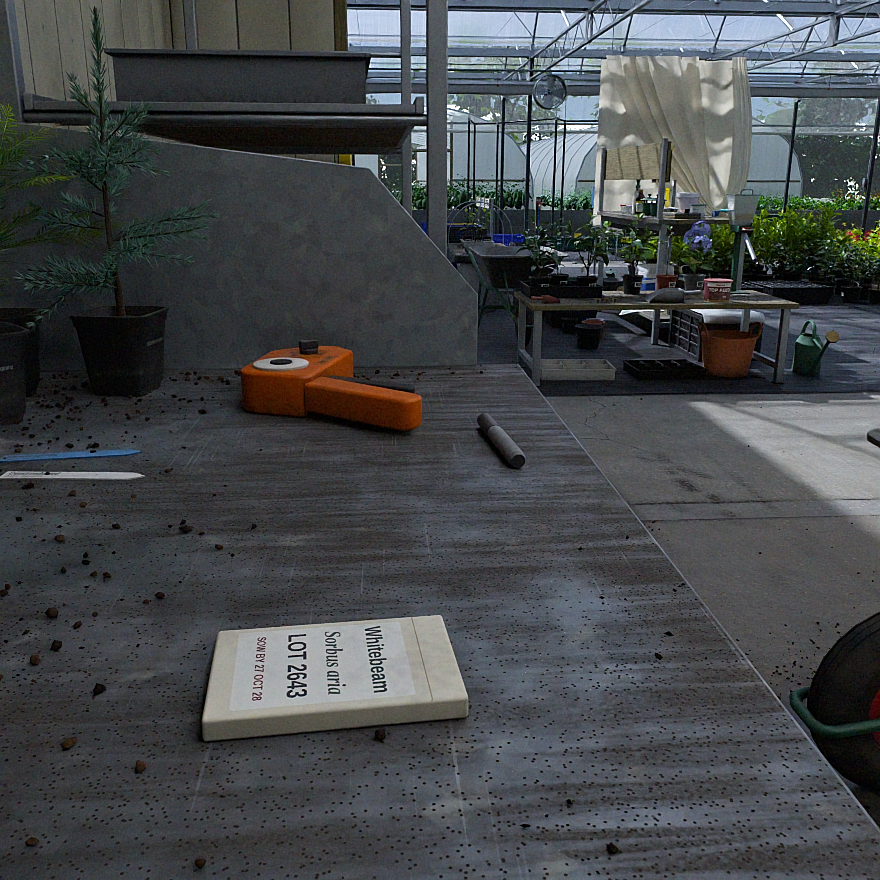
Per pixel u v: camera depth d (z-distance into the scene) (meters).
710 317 5.372
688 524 2.870
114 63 1.229
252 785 0.353
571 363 5.203
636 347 5.939
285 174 1.073
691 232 5.053
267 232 1.091
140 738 0.383
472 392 1.014
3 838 0.325
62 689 0.420
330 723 0.386
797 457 3.573
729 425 4.041
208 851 0.319
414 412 0.828
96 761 0.368
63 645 0.460
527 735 0.386
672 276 5.124
